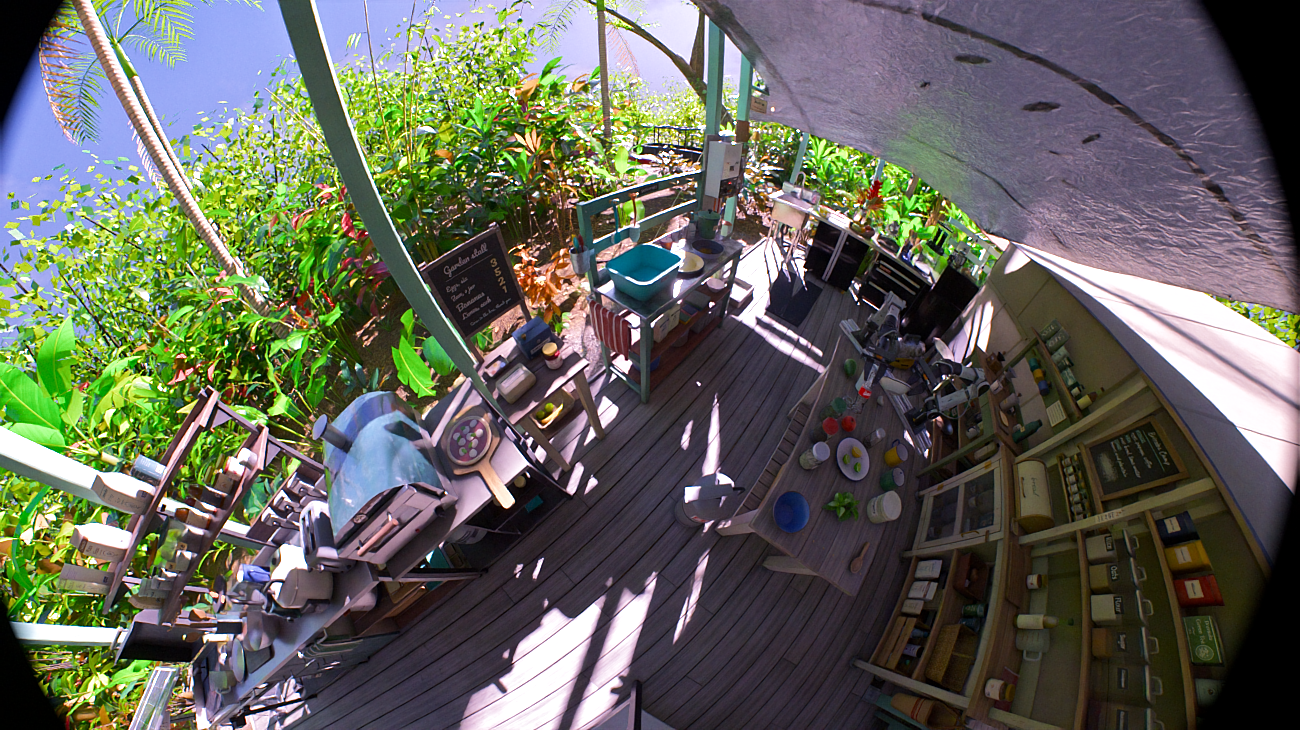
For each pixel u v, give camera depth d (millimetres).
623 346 1448
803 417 1512
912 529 1043
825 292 2748
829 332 2318
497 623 972
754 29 662
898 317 763
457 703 520
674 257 1371
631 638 969
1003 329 927
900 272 1916
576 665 845
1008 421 592
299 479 455
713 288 1924
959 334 1727
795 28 516
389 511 504
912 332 2082
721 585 1140
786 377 2009
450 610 968
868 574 962
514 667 791
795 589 1043
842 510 638
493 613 1012
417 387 1699
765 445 1671
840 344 1180
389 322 2794
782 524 697
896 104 643
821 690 531
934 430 1322
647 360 1531
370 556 470
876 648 540
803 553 628
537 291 2661
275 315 1324
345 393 1668
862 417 910
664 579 1195
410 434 739
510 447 925
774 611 980
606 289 1394
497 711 550
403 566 580
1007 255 860
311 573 300
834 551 606
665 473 1607
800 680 626
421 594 891
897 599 762
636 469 1632
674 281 1419
